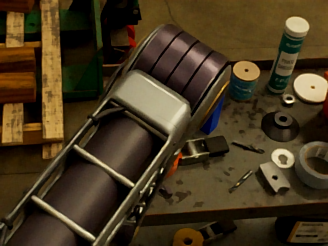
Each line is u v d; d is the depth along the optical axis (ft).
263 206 4.237
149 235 5.949
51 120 7.192
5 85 7.133
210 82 1.978
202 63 2.013
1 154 7.324
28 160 7.291
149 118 1.906
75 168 1.849
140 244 5.877
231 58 8.723
